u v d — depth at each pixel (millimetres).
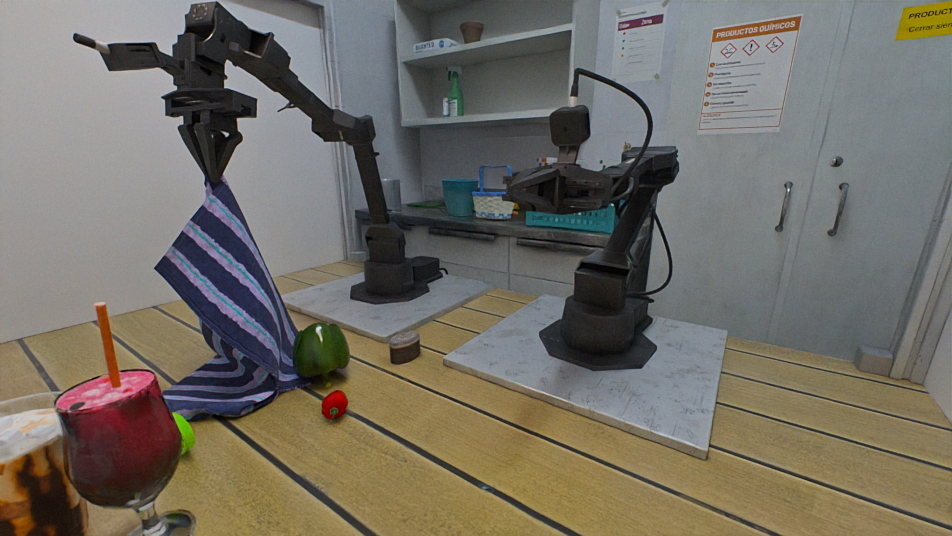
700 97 1198
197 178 1024
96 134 855
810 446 501
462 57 1994
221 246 550
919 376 637
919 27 928
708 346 736
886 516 402
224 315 547
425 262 1135
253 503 419
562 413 567
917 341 635
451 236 1792
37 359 724
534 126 2040
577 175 505
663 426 515
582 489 436
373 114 2152
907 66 953
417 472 460
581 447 500
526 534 383
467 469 464
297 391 622
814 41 1032
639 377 631
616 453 489
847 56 1005
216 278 547
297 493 431
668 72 1655
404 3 2043
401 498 424
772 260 1197
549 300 980
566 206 520
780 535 382
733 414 564
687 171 1265
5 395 613
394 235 980
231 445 504
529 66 1962
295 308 952
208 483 445
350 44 1968
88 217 866
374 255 1021
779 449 496
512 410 574
